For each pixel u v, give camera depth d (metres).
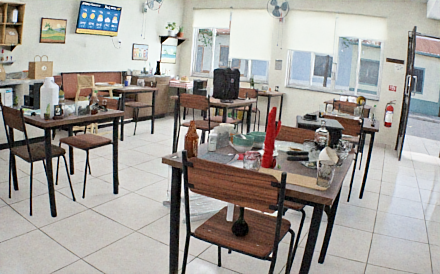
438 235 2.306
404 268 1.874
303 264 1.316
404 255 2.042
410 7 4.966
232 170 1.269
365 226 2.537
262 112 6.789
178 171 1.563
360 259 2.030
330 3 5.731
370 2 5.340
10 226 1.998
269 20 6.358
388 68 5.394
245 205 1.293
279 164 1.587
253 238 1.441
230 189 1.303
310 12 5.918
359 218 2.694
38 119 2.153
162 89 6.567
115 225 2.303
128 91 4.582
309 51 6.059
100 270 1.738
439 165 4.642
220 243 1.406
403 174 4.063
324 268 1.937
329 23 5.774
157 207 2.692
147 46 6.542
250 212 1.713
